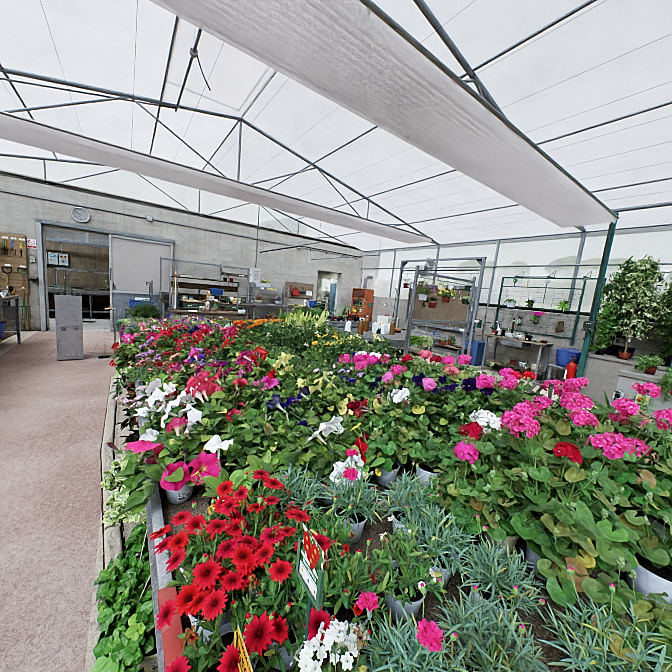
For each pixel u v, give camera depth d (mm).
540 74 2942
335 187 6052
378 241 9353
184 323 3571
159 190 7118
